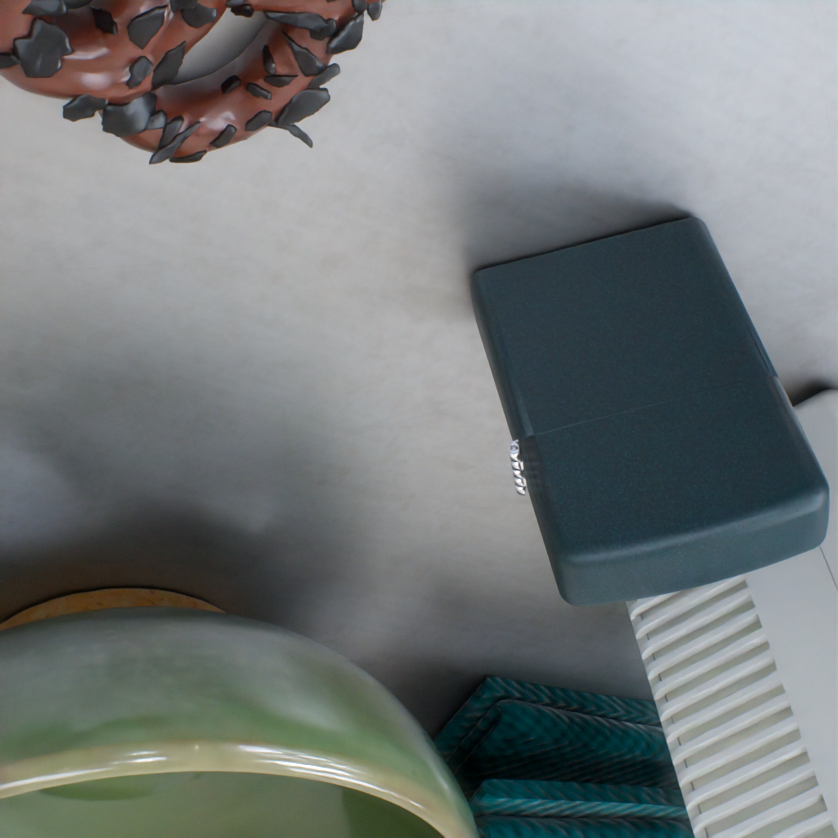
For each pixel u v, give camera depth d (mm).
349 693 244
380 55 205
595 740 325
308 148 214
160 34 187
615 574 202
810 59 219
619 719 336
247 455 258
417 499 275
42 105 201
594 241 236
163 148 199
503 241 234
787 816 242
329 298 235
